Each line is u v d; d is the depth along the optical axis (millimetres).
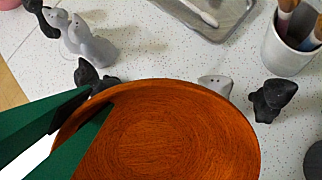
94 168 160
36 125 95
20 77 443
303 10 294
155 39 410
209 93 115
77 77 295
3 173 487
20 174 479
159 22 417
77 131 100
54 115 108
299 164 316
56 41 448
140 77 396
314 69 348
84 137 100
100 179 163
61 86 419
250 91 359
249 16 391
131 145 169
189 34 401
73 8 462
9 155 84
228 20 393
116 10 440
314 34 254
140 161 174
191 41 397
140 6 433
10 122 80
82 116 127
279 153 326
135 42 415
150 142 171
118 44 420
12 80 1426
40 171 73
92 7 453
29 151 489
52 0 482
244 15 388
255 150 130
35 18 478
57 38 439
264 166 326
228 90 264
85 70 297
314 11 279
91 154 156
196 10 392
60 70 428
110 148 165
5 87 1424
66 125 111
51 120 109
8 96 1400
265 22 383
